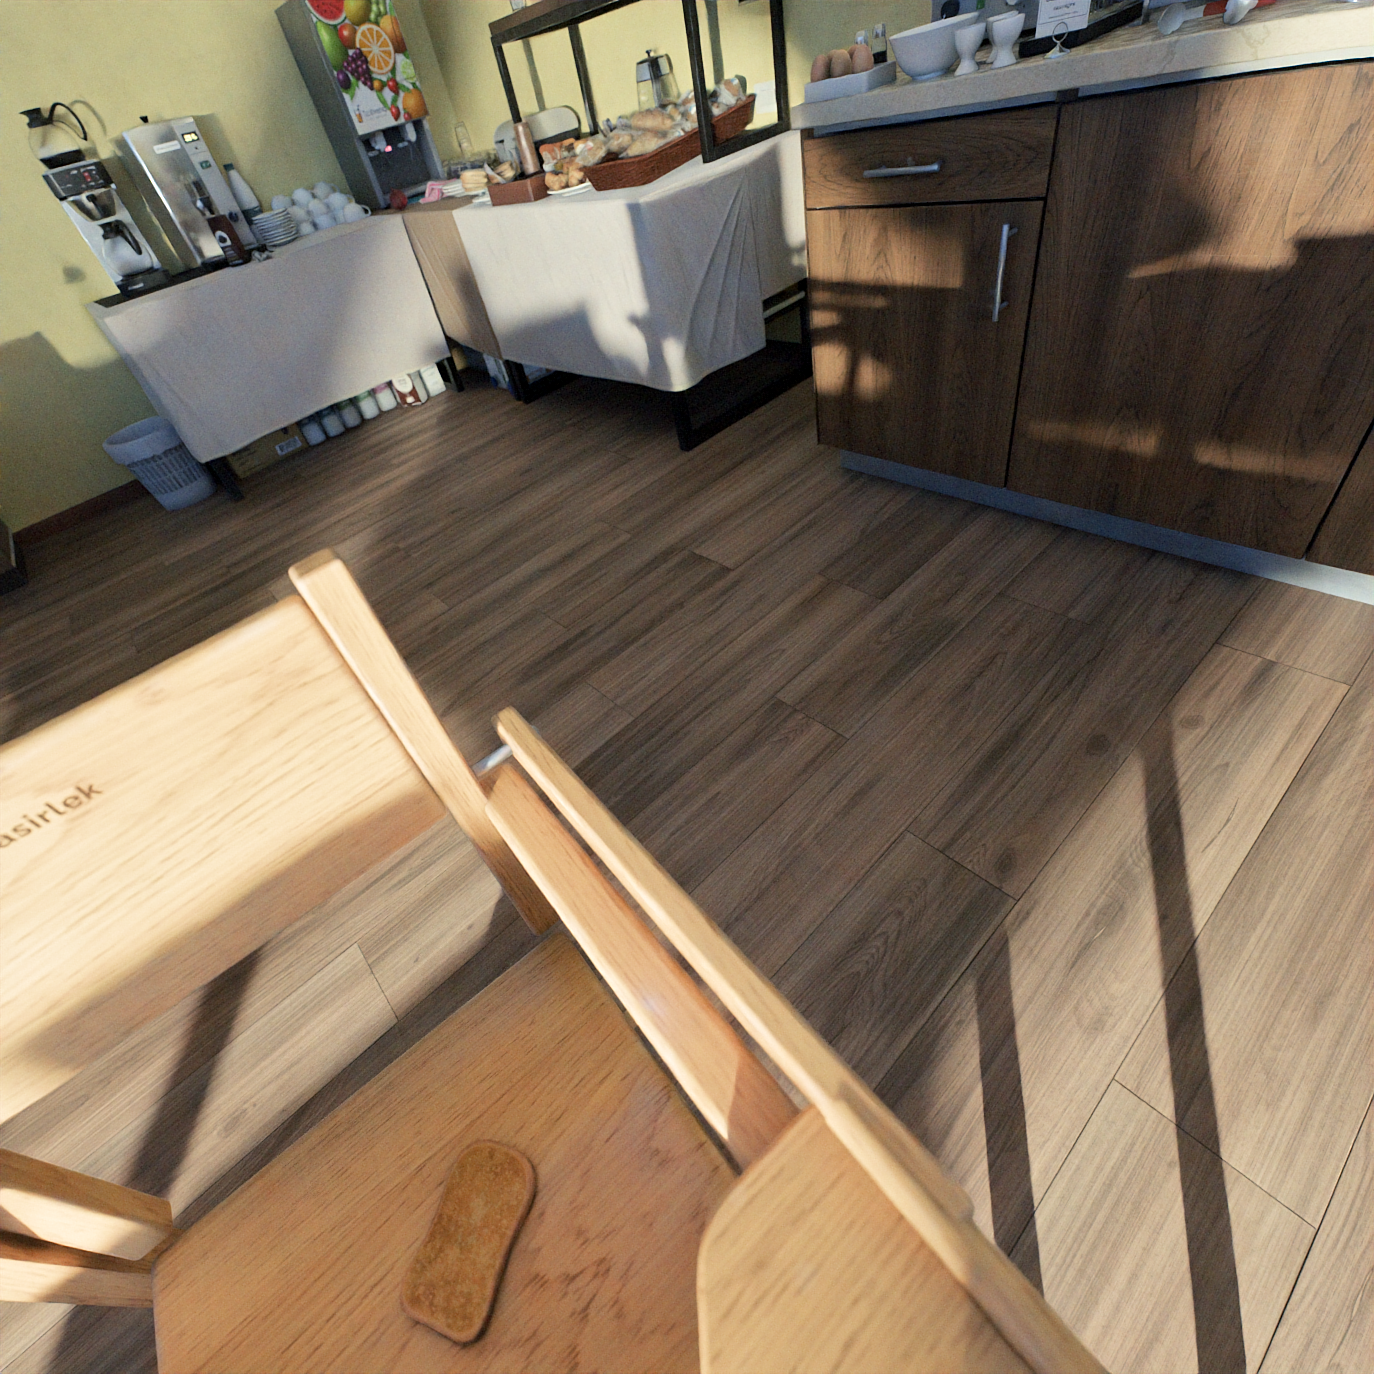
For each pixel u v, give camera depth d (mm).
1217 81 1018
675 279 2016
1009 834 1108
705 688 1502
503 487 2476
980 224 1346
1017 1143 823
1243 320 1138
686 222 1971
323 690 340
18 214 2698
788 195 2180
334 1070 1061
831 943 1042
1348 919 923
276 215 2920
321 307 2852
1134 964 935
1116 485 1431
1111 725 1216
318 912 1286
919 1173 236
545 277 2377
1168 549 1498
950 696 1341
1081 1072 860
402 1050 1061
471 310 2926
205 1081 1093
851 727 1337
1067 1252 749
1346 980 875
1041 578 1530
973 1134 838
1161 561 1489
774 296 2451
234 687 314
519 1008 495
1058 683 1308
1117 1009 901
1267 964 904
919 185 1389
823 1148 257
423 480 2684
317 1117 1016
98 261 2887
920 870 1096
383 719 370
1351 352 1067
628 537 2035
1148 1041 869
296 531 2591
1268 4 1022
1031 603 1479
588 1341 359
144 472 2929
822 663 1482
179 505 3025
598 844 366
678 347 2105
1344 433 1125
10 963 308
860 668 1447
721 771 1327
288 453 3245
